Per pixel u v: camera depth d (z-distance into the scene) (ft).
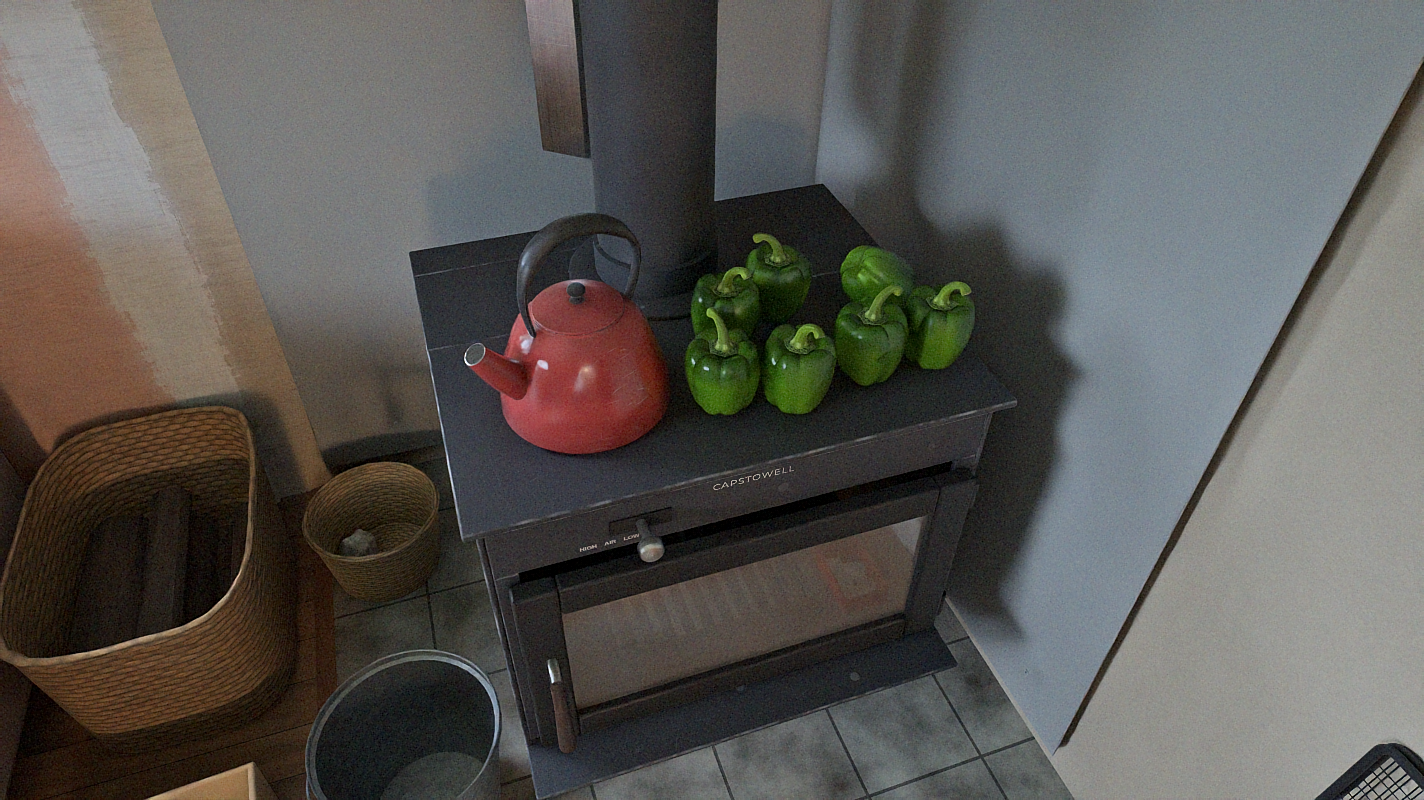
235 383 5.495
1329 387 2.787
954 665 4.232
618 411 3.090
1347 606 2.888
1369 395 2.669
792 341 3.192
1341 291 2.684
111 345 5.090
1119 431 3.586
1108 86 3.258
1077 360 3.738
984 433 3.573
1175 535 3.552
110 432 5.240
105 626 4.680
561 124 3.969
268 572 4.889
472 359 2.981
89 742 4.845
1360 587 2.830
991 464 4.533
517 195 5.218
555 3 3.623
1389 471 2.660
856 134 5.160
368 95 4.602
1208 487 3.338
